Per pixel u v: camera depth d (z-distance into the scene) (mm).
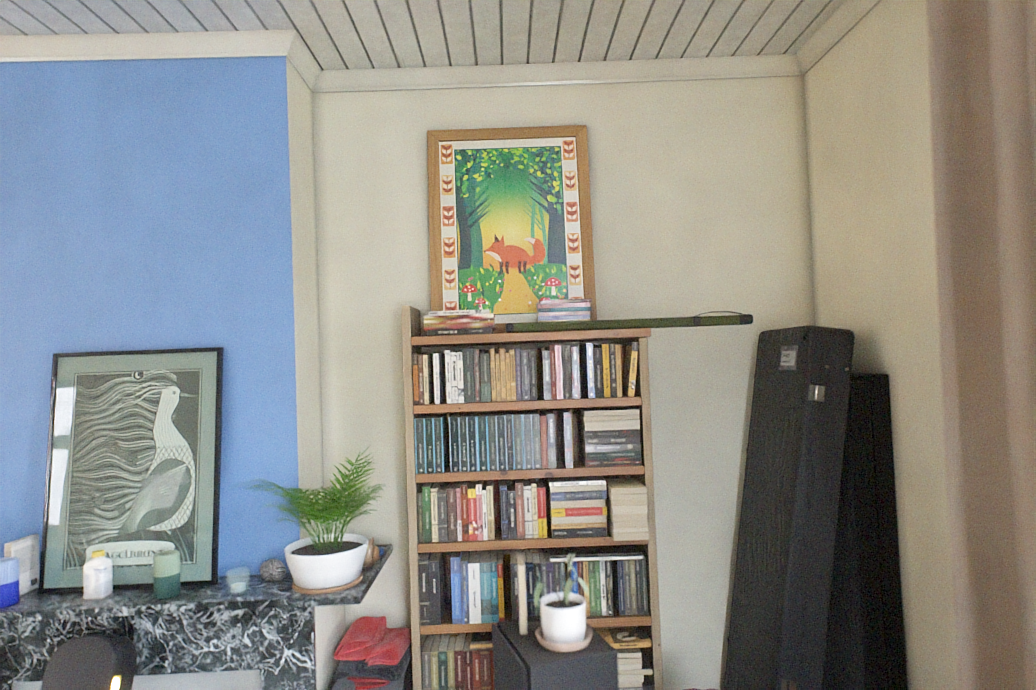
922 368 1764
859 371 2075
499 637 1687
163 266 2065
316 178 2358
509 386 2082
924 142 1725
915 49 1751
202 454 2008
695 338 2351
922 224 1743
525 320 2263
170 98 2081
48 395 2051
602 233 2360
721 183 2368
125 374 2041
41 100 2078
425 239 2355
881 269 1935
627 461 2066
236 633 1925
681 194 2366
